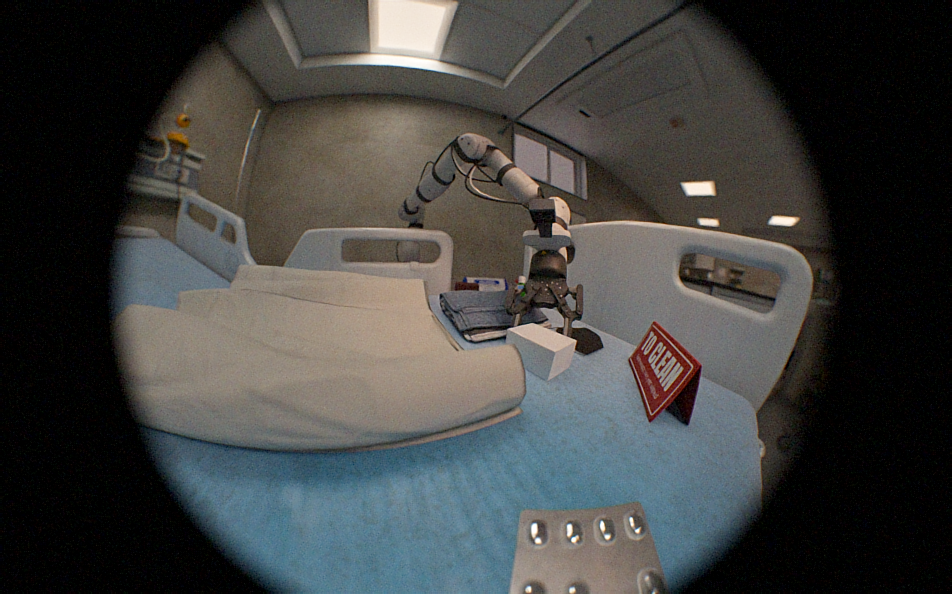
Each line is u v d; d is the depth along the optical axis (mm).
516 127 1677
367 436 99
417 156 1411
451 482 97
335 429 88
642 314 365
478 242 1765
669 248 292
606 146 1647
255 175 837
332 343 251
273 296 256
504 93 1190
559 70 778
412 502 75
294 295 363
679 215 2693
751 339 110
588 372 256
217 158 392
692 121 603
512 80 1002
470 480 100
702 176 1166
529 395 210
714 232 185
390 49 676
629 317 401
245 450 51
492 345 342
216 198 504
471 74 1006
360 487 76
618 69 550
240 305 197
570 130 1577
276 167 923
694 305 236
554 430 151
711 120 453
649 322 344
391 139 1289
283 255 1142
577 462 108
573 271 597
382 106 1158
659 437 104
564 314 323
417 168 1438
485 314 396
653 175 1806
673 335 280
